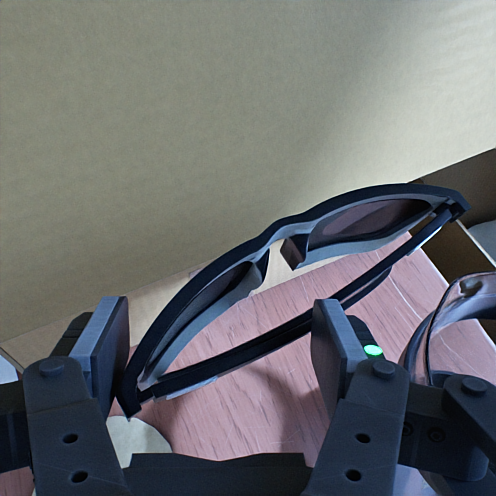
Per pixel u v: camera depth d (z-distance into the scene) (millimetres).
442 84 228
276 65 191
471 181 760
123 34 165
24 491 321
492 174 770
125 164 188
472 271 598
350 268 411
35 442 80
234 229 224
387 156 238
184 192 204
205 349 373
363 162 234
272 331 158
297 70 196
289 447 332
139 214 201
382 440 83
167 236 212
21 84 160
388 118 226
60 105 168
